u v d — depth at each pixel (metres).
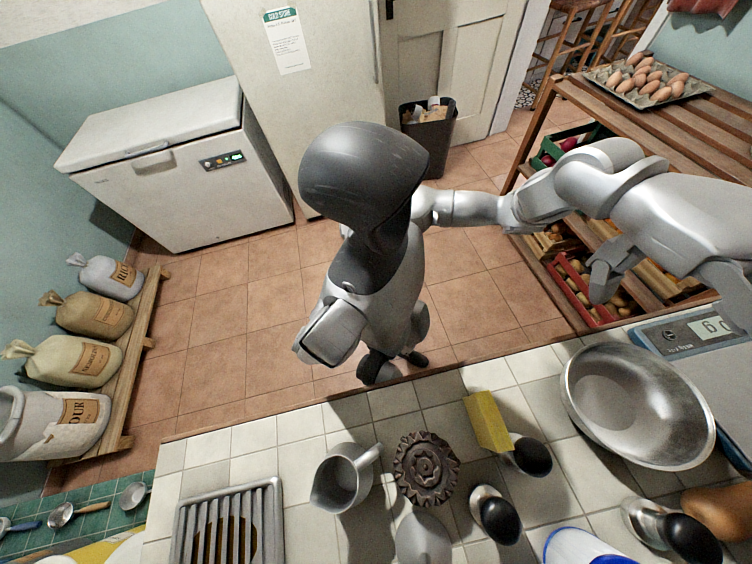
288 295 1.722
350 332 0.357
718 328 0.465
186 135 1.327
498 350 1.351
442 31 1.572
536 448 0.373
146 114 1.474
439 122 1.650
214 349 1.599
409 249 0.406
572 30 2.264
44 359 1.225
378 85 1.303
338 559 0.408
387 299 0.378
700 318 0.478
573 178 0.227
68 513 0.891
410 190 0.226
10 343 1.285
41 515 0.906
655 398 0.437
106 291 1.622
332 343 0.351
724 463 0.399
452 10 1.488
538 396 0.480
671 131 0.799
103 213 1.959
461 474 0.439
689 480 0.395
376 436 0.485
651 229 0.181
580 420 0.403
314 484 0.363
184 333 1.691
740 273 0.151
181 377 1.538
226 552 0.420
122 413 1.366
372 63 1.219
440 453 0.396
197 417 1.405
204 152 1.422
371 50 1.176
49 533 0.875
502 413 0.474
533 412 0.468
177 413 1.433
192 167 1.477
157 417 1.438
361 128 0.230
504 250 1.652
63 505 0.890
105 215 1.971
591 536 0.359
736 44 0.815
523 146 1.274
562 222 1.508
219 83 1.549
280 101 1.269
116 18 1.350
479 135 2.201
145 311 1.693
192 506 0.458
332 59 1.173
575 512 0.396
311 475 0.470
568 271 1.276
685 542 0.309
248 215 1.852
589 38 2.152
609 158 0.207
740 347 0.440
